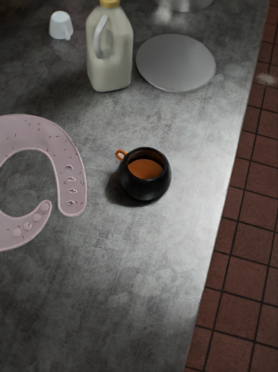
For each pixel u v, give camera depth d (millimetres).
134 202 1091
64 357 915
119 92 1248
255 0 1464
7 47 1310
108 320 956
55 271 1001
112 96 1240
